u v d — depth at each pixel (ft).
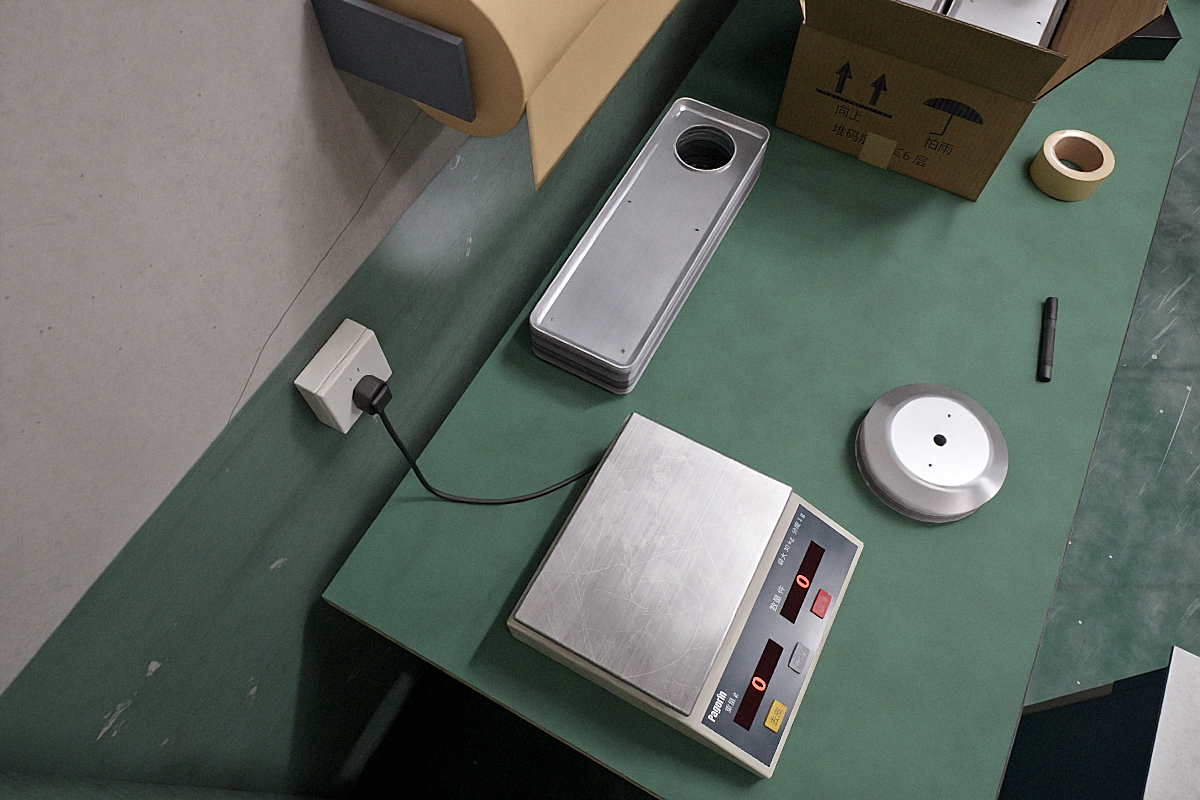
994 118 3.807
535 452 3.563
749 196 4.252
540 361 3.779
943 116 3.927
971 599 3.269
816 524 3.175
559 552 2.989
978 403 3.534
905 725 3.047
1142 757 3.262
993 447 3.394
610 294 3.660
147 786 2.771
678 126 4.110
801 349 3.816
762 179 4.307
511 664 3.144
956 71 3.673
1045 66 3.256
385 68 1.997
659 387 3.717
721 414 3.654
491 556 3.344
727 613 2.887
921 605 3.257
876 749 3.008
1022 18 4.242
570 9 1.946
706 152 4.243
